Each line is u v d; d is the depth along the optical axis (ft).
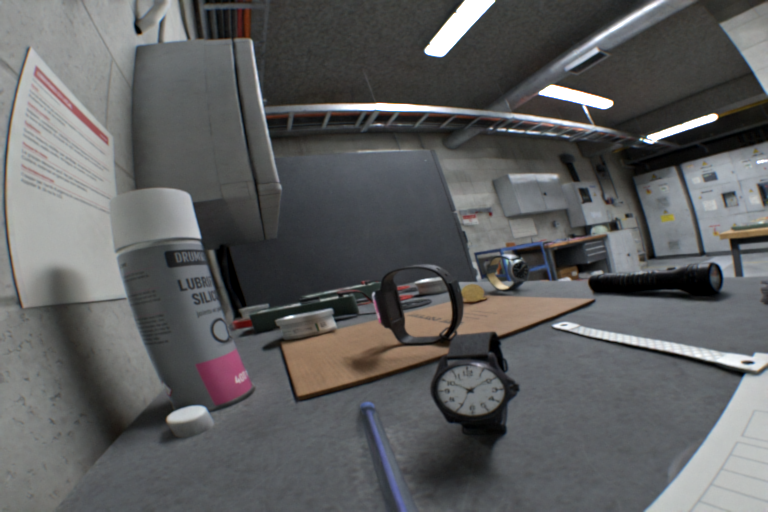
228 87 1.266
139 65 1.095
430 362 0.725
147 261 0.569
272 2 3.523
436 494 0.270
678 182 12.973
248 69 1.301
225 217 1.620
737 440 0.199
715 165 10.905
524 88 7.195
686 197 13.032
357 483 0.310
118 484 0.303
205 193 1.236
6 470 0.213
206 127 1.235
